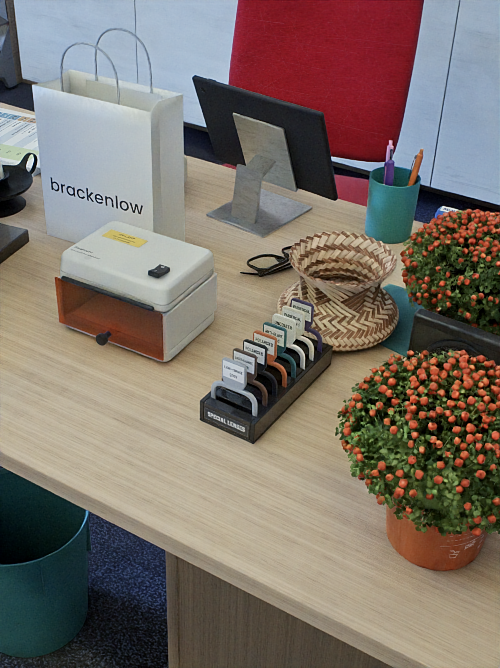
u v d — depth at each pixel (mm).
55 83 1316
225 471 987
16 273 1321
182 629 1208
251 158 1493
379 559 890
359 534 917
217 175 1629
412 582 868
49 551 1753
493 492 757
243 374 1002
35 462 989
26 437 1022
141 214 1311
